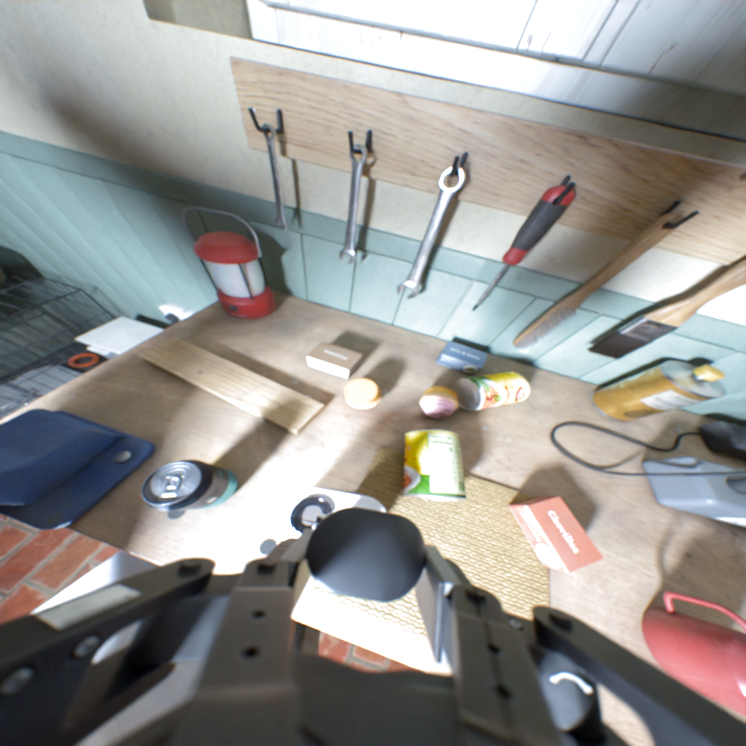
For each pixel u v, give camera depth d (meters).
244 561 0.274
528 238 0.309
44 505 0.271
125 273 0.767
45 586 0.783
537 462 0.406
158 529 0.282
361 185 0.371
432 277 0.458
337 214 0.419
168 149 0.412
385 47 0.354
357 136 0.307
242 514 0.302
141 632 0.056
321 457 0.361
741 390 0.463
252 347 0.483
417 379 0.489
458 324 0.535
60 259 0.816
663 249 0.310
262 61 0.294
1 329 1.114
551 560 0.295
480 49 0.331
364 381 0.397
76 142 0.454
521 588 0.290
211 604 0.060
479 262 0.408
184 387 0.405
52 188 0.558
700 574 0.330
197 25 0.331
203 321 0.510
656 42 0.278
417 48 0.346
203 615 0.059
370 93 0.272
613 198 0.285
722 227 0.278
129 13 0.293
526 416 0.466
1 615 0.733
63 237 0.704
